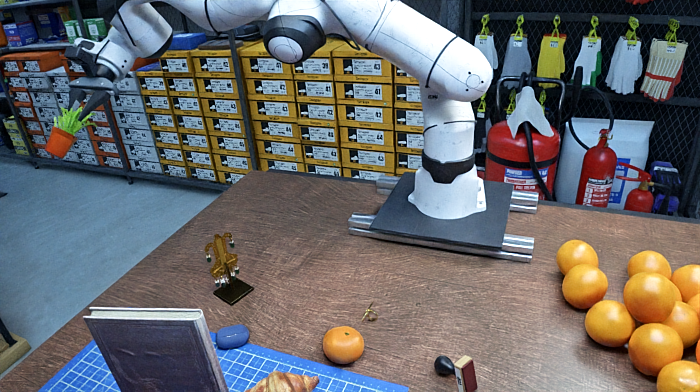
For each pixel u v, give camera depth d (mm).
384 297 920
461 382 695
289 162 2736
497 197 1132
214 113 2767
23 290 2333
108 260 2525
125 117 3097
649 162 2326
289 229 1164
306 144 2615
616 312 726
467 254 1020
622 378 704
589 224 1081
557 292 890
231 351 821
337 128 2495
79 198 3232
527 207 1138
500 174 1898
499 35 2320
